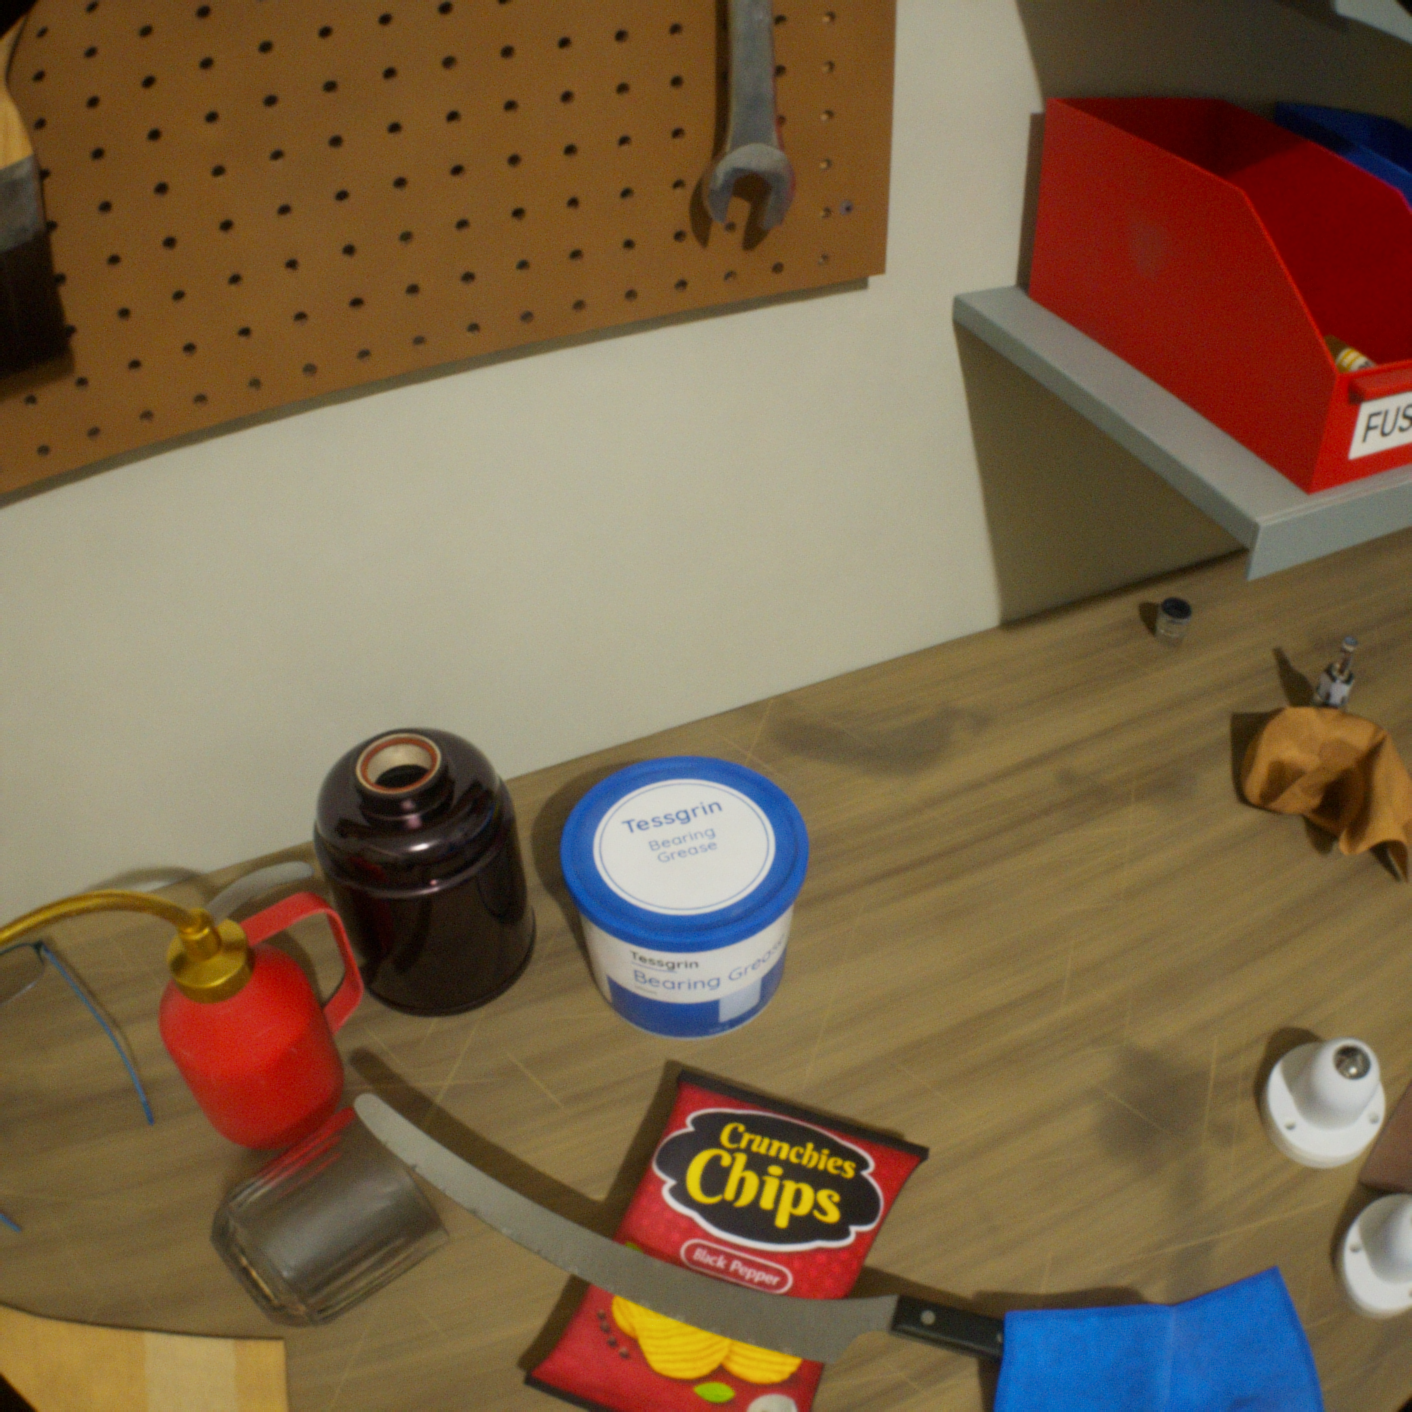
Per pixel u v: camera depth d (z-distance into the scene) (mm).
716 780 636
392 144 491
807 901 696
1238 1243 530
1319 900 684
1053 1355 476
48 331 443
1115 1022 631
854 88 561
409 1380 491
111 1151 568
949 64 596
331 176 488
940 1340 477
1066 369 622
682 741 790
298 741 689
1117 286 615
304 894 568
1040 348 640
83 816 652
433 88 482
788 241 601
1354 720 724
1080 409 617
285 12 431
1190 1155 569
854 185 595
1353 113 694
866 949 671
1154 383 614
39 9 359
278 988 550
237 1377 478
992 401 751
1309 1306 497
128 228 460
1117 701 813
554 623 717
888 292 673
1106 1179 563
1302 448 533
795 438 708
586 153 531
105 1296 504
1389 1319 479
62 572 564
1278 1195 546
